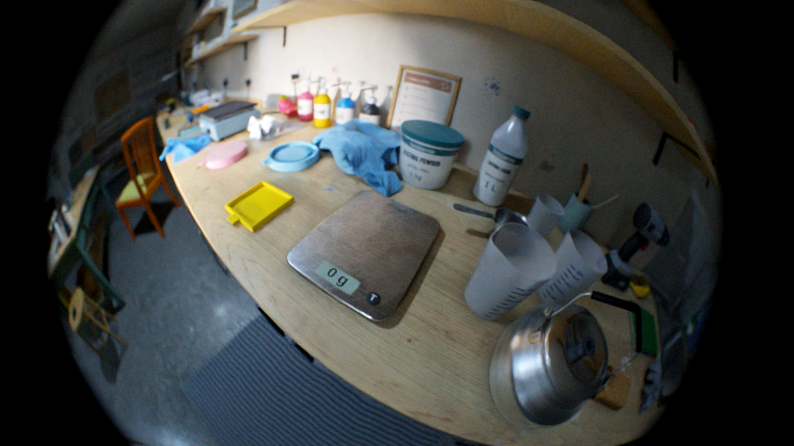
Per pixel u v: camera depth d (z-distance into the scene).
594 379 0.101
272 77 0.853
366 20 0.504
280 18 0.474
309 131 0.684
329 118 0.714
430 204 0.449
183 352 0.676
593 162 0.383
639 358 0.140
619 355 0.173
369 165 0.471
